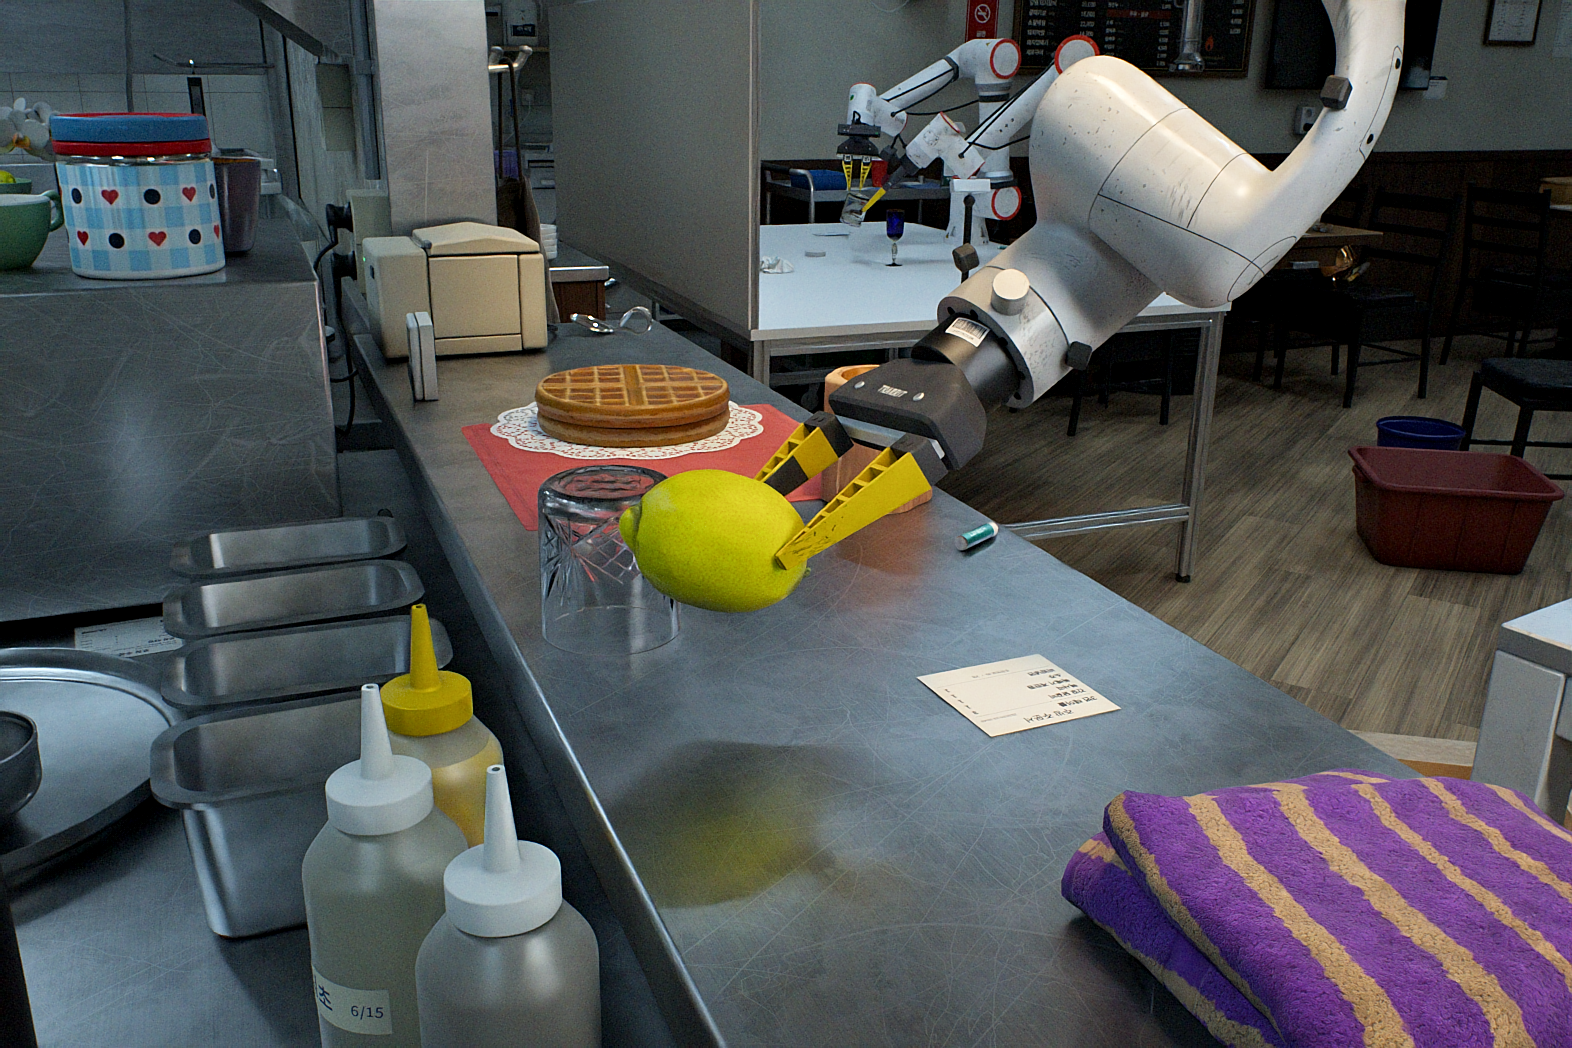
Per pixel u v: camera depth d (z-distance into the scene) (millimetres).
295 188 2932
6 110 2115
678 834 588
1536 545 3998
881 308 3249
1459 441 4173
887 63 5532
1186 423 5323
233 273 1172
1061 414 5435
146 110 4598
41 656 1067
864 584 875
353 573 1034
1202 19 5512
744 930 524
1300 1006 415
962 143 3742
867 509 665
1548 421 5430
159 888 803
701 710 701
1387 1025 404
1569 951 434
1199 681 743
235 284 1129
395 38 1562
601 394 1192
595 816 611
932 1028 472
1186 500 3613
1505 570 3753
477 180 1645
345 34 1810
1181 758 659
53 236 1394
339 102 1949
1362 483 3952
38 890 799
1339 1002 411
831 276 3729
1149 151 653
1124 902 506
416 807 552
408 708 622
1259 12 6115
